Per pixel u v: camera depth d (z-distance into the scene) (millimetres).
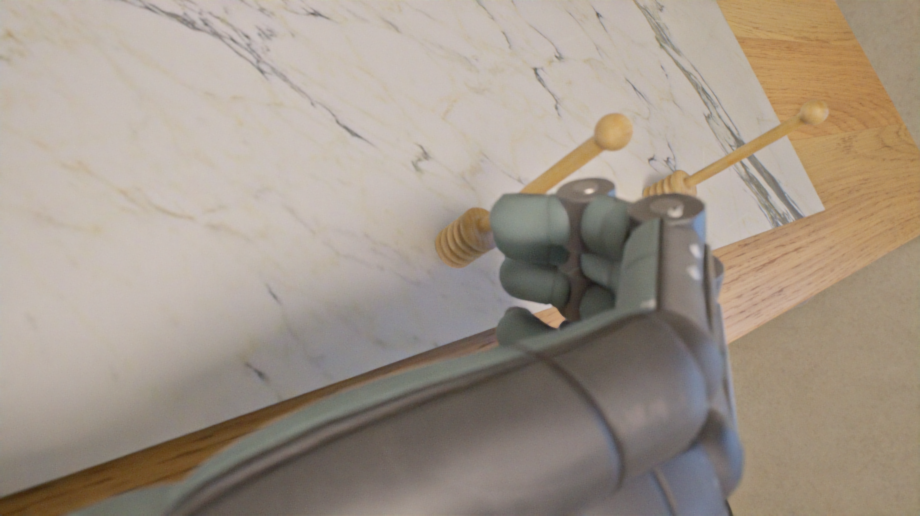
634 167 371
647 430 80
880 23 789
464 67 323
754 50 545
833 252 479
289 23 272
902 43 774
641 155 380
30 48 208
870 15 797
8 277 180
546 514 75
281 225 234
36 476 166
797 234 457
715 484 95
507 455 73
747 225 418
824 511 968
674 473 91
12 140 194
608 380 80
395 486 69
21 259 183
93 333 186
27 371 174
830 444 942
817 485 970
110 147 210
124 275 197
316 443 71
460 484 71
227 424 199
